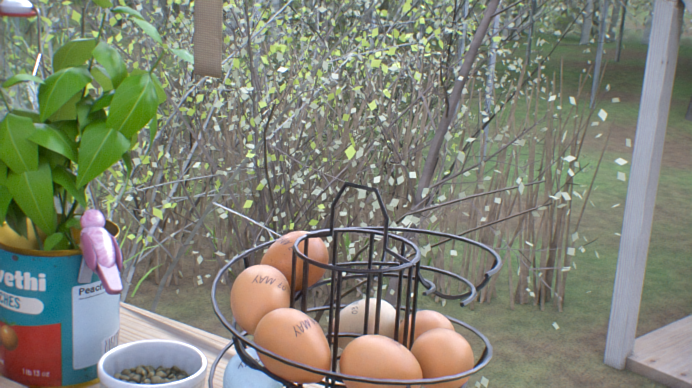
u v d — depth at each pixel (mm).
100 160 789
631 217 4821
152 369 810
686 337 5297
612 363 5023
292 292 685
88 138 787
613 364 5020
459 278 715
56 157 794
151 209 5565
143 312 975
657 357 5022
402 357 623
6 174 791
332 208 683
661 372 4867
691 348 5159
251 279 674
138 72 831
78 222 853
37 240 817
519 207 5648
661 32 4568
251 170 5115
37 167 783
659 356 5036
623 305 4926
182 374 811
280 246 722
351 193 5647
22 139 777
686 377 4816
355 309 754
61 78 787
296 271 715
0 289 797
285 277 715
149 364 820
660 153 4743
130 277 5443
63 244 815
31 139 776
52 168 794
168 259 5919
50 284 782
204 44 707
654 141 4678
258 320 661
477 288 690
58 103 780
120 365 802
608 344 5025
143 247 5308
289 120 4985
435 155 4618
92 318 806
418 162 5560
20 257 778
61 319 791
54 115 835
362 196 3643
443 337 656
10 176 788
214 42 702
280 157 5342
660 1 4550
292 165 4922
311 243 723
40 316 788
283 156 5075
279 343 619
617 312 4958
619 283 4925
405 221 3853
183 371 811
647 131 4691
